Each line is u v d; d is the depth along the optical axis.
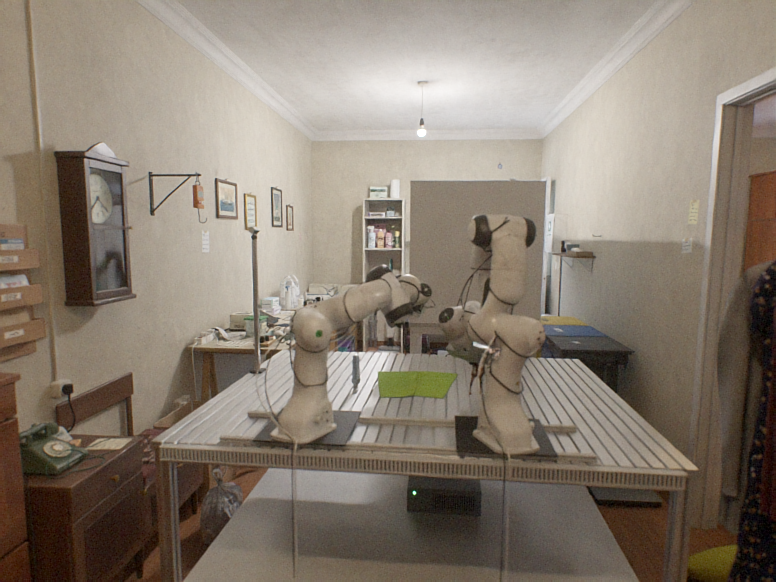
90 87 2.307
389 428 1.702
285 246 5.390
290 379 2.273
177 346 3.137
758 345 1.345
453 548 1.991
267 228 4.796
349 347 5.767
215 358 3.692
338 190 6.511
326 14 3.009
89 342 2.330
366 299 1.632
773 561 1.330
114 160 2.271
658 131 2.994
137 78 2.668
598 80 4.025
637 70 3.323
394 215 6.473
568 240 4.927
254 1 2.849
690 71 2.629
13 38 1.883
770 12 2.006
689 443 2.550
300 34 3.311
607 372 3.119
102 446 1.980
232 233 3.964
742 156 2.323
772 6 1.994
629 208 3.418
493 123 5.853
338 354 2.761
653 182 3.050
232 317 3.727
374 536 2.066
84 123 2.271
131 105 2.620
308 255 6.390
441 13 2.983
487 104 5.018
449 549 1.984
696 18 2.578
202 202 2.812
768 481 1.244
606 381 3.124
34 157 1.991
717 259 2.386
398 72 4.062
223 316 3.820
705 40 2.488
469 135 6.265
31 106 1.972
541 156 6.254
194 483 2.553
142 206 2.734
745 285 1.353
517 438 1.467
